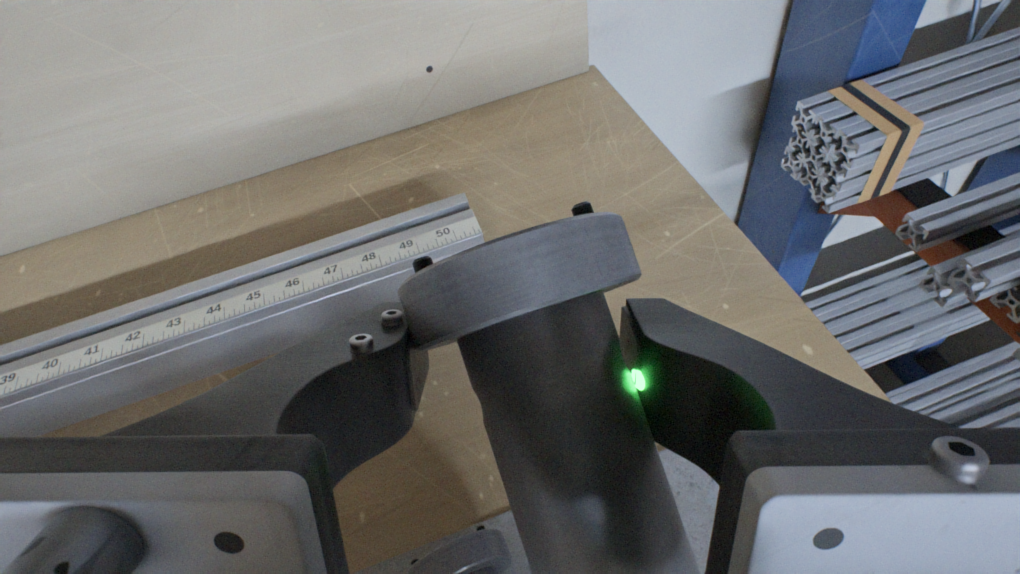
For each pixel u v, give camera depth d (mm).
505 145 498
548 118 514
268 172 520
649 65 586
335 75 475
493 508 305
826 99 516
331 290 364
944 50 711
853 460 58
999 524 54
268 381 94
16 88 408
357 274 363
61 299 452
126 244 484
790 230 699
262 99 470
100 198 486
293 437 63
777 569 57
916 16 507
